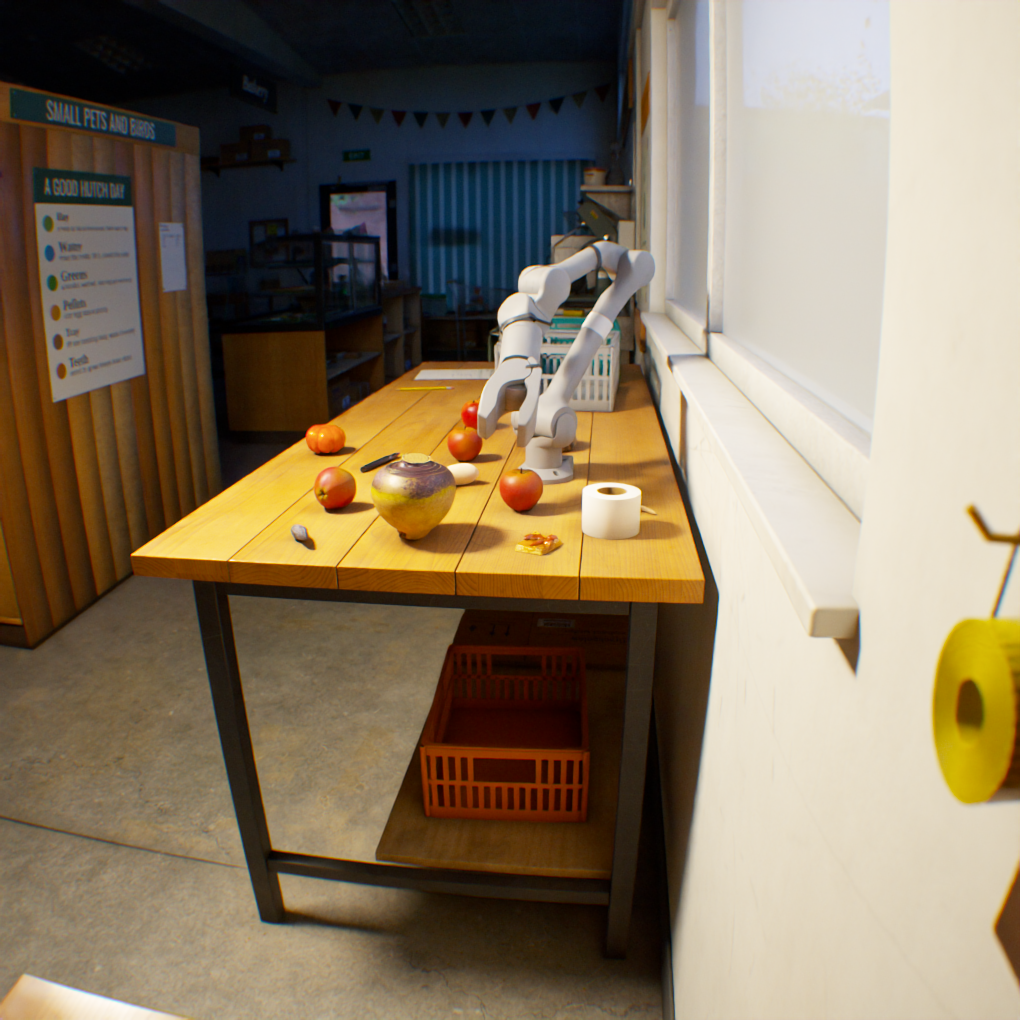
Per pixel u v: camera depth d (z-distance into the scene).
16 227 2.229
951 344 0.325
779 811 0.607
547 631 2.172
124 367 2.935
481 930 1.404
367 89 9.105
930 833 0.318
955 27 0.289
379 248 6.102
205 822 1.679
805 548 0.542
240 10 6.783
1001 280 0.274
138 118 2.837
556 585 1.028
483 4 7.174
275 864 1.353
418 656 2.466
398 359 7.128
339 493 1.255
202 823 1.675
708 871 0.937
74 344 2.600
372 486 1.120
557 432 1.381
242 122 9.374
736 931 0.725
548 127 9.032
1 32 6.672
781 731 0.626
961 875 0.281
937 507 0.341
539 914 1.444
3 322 2.220
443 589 1.048
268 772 1.875
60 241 2.459
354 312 5.612
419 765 1.618
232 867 1.544
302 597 1.174
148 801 1.735
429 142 9.236
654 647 1.127
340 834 1.666
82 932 1.323
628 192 4.273
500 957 1.339
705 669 1.102
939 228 0.331
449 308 9.805
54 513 2.540
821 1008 0.431
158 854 1.563
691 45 2.400
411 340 7.758
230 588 1.184
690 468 1.391
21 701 2.117
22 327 2.315
